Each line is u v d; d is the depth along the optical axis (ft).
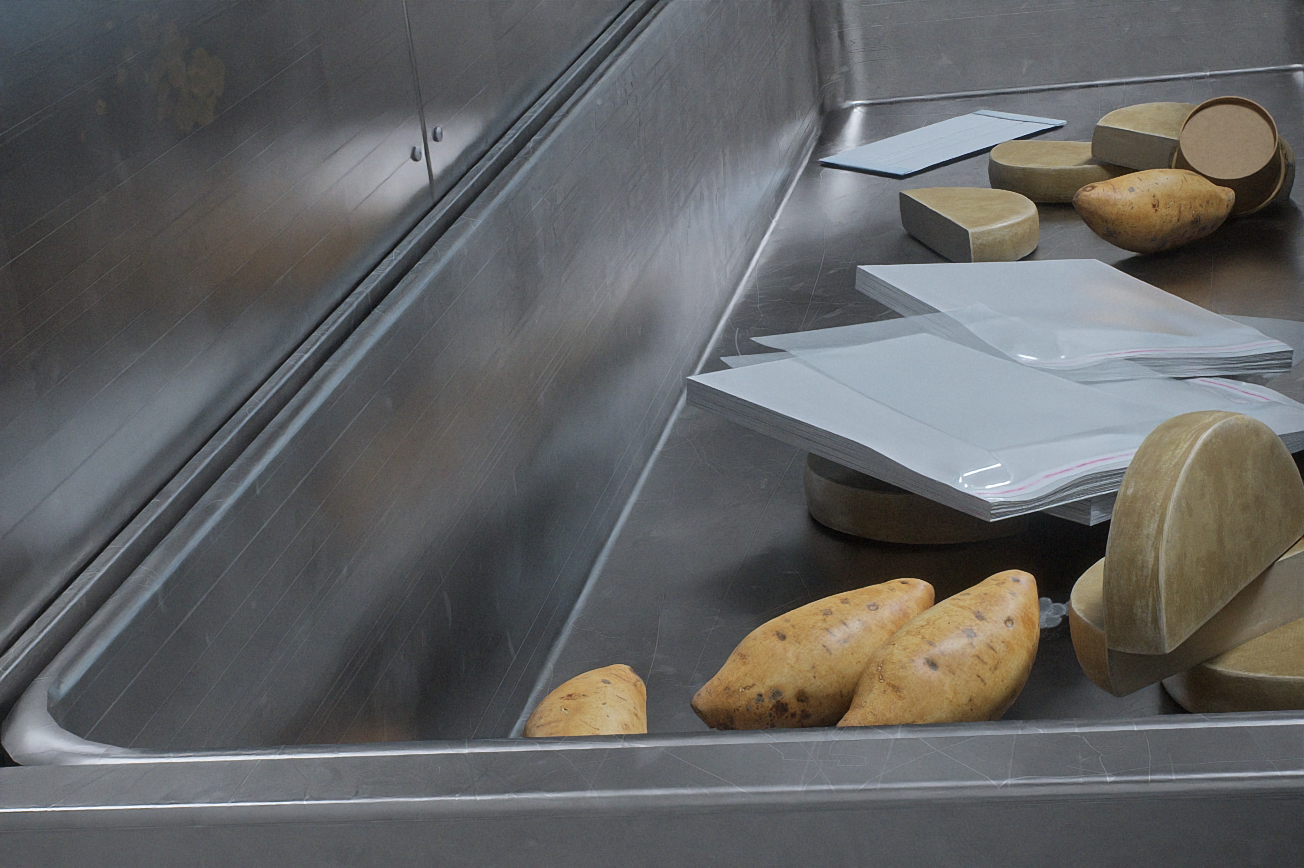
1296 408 4.380
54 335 2.516
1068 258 5.606
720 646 3.914
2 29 2.443
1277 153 5.660
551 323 4.094
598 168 4.474
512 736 3.700
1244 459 3.409
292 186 3.200
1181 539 3.273
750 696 3.531
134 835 2.029
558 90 4.455
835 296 5.558
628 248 4.669
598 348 4.396
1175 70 7.087
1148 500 3.278
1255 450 3.432
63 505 2.514
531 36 4.395
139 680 2.471
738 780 1.939
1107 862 1.886
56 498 2.500
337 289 3.343
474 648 3.574
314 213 3.273
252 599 2.771
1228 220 5.727
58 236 2.538
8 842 2.053
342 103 3.405
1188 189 5.482
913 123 6.984
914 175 6.453
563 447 4.123
